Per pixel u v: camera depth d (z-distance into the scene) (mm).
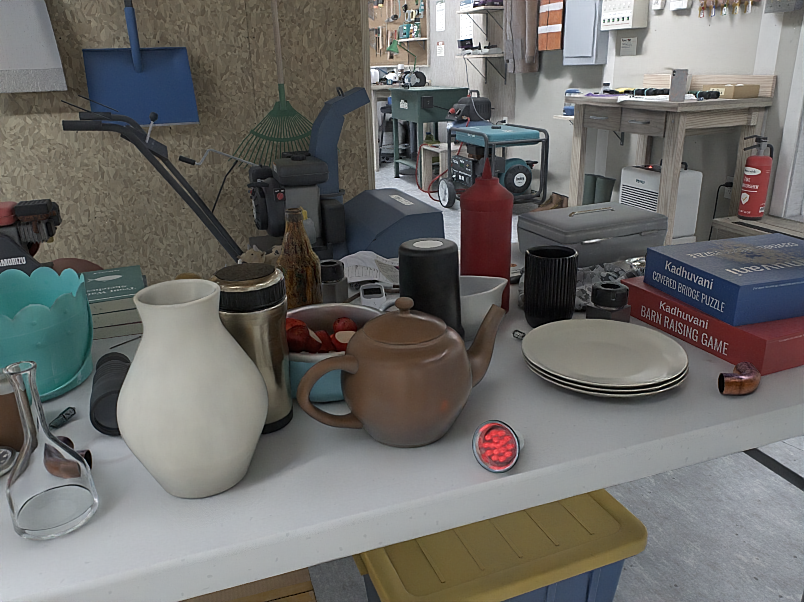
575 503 1273
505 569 1113
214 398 558
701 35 3447
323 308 881
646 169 3349
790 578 1458
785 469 995
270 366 679
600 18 4088
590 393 734
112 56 2811
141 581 519
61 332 784
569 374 770
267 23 3036
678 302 905
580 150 3755
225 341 583
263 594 1196
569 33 4367
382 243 2656
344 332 805
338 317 886
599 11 4071
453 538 1189
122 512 587
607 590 1226
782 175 3092
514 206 5233
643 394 724
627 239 1241
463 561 1134
